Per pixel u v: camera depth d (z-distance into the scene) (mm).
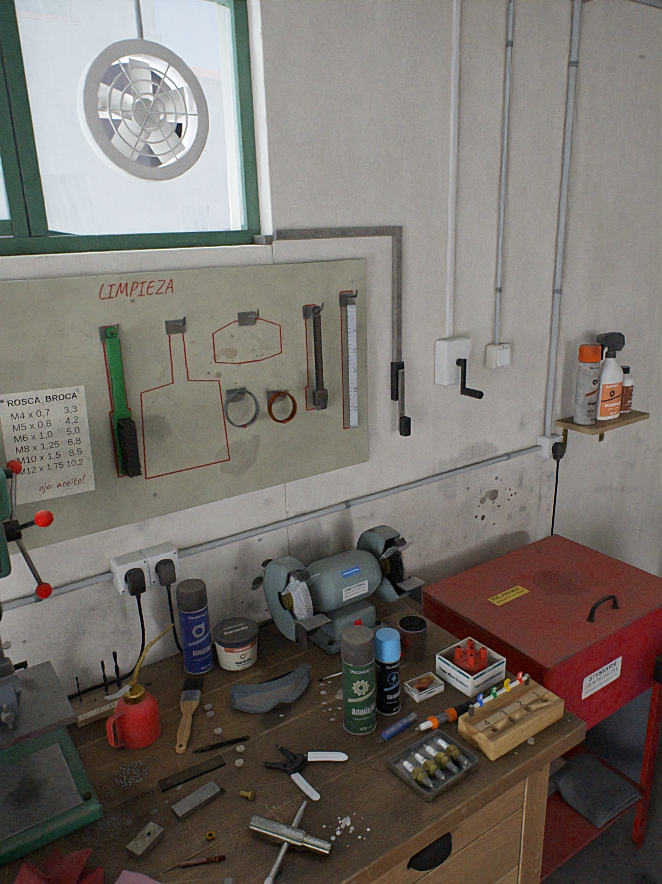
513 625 1666
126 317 1302
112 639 1480
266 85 1381
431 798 1154
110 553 1430
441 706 1383
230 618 1566
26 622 1363
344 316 1587
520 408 2070
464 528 2055
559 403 2173
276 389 1530
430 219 1701
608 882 1974
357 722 1303
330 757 1248
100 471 1345
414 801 1158
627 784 2021
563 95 1860
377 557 1666
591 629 1640
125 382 1331
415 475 1884
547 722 1314
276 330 1494
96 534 1403
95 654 1465
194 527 1529
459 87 1655
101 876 1021
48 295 1215
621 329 2268
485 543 2129
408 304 1726
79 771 1204
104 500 1364
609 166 2038
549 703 1324
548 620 1682
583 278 2093
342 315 1583
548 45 1786
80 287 1242
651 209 2205
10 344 1199
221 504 1554
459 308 1829
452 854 1244
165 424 1399
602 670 1649
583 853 2066
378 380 1729
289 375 1540
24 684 1187
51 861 1040
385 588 1663
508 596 1793
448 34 1601
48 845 1095
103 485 1355
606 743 2251
